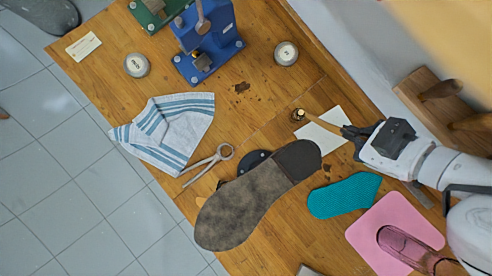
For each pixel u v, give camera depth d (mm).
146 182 1688
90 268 1660
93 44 814
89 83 811
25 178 1691
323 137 781
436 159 450
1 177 1692
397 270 777
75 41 818
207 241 504
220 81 812
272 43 818
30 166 1695
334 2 600
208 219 498
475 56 91
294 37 819
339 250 783
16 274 1662
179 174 785
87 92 810
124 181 1689
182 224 1673
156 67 814
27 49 1736
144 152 798
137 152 798
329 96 809
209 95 807
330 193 785
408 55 529
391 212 786
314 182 794
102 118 1711
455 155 444
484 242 364
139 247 1666
